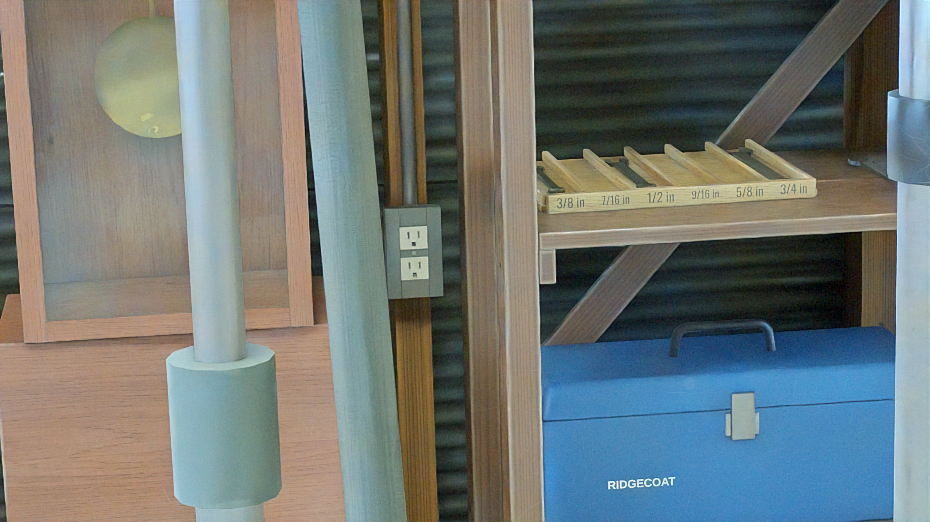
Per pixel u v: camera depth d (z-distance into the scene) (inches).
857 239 119.28
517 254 99.15
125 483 106.12
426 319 116.44
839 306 123.00
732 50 119.14
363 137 31.25
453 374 121.01
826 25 114.89
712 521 107.98
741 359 109.22
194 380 31.36
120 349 104.71
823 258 122.20
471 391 114.13
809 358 109.03
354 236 31.37
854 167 111.29
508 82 97.44
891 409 107.79
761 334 113.49
